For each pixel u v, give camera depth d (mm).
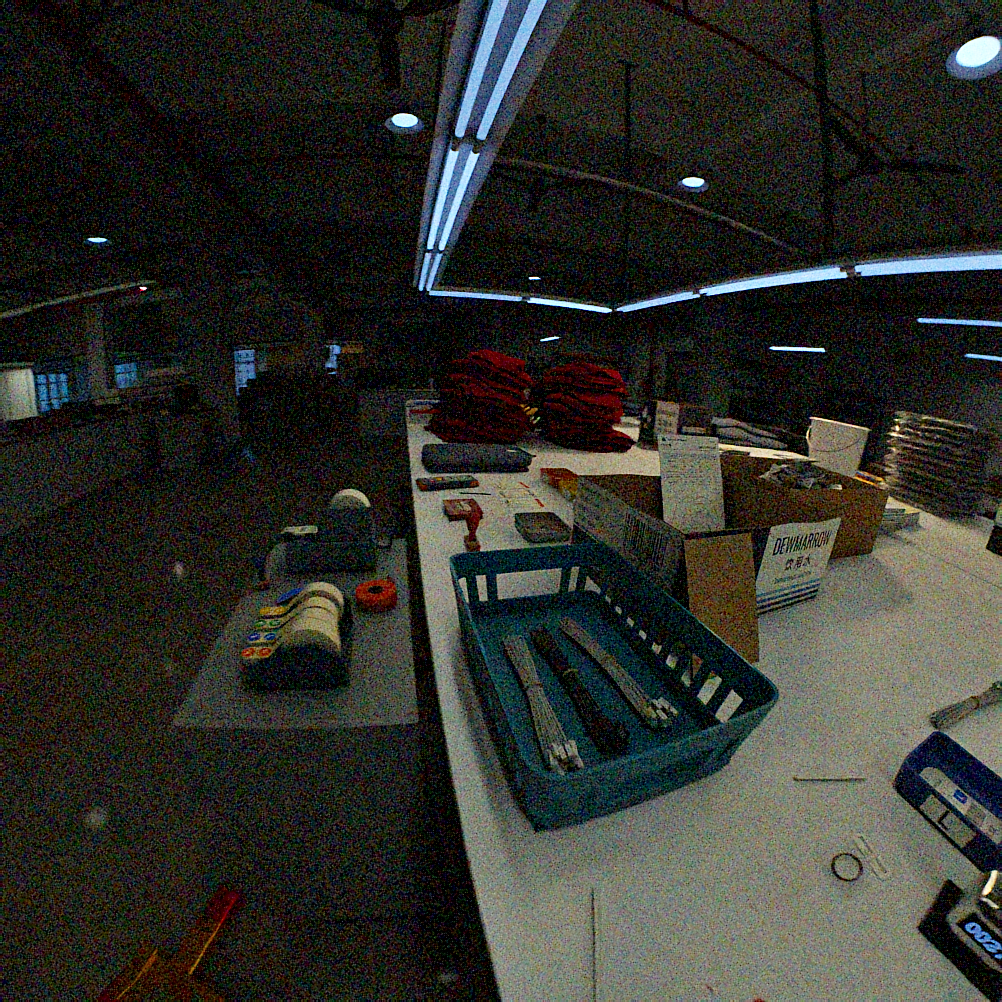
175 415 4789
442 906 692
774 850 197
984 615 446
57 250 3939
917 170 1495
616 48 2449
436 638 442
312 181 4954
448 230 1718
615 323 15840
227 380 5851
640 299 3125
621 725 298
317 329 13507
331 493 3978
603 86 2908
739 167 3500
